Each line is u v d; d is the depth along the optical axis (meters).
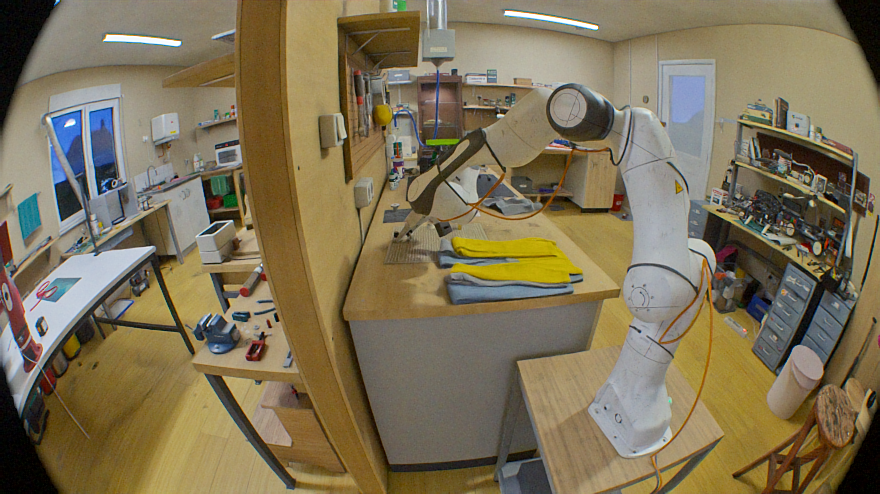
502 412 0.946
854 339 0.549
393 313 0.721
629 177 0.466
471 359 0.828
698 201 2.246
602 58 3.748
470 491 0.996
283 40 0.386
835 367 0.690
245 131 0.438
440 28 1.696
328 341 0.618
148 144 2.567
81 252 1.272
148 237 2.674
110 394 1.037
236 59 0.384
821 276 0.853
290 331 0.601
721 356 1.452
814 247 1.024
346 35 0.768
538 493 0.771
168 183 2.855
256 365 0.659
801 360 0.829
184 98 3.156
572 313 0.800
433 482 1.039
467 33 3.539
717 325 1.732
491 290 0.741
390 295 0.767
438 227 0.928
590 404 0.609
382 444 1.058
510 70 3.786
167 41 1.789
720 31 1.732
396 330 0.766
